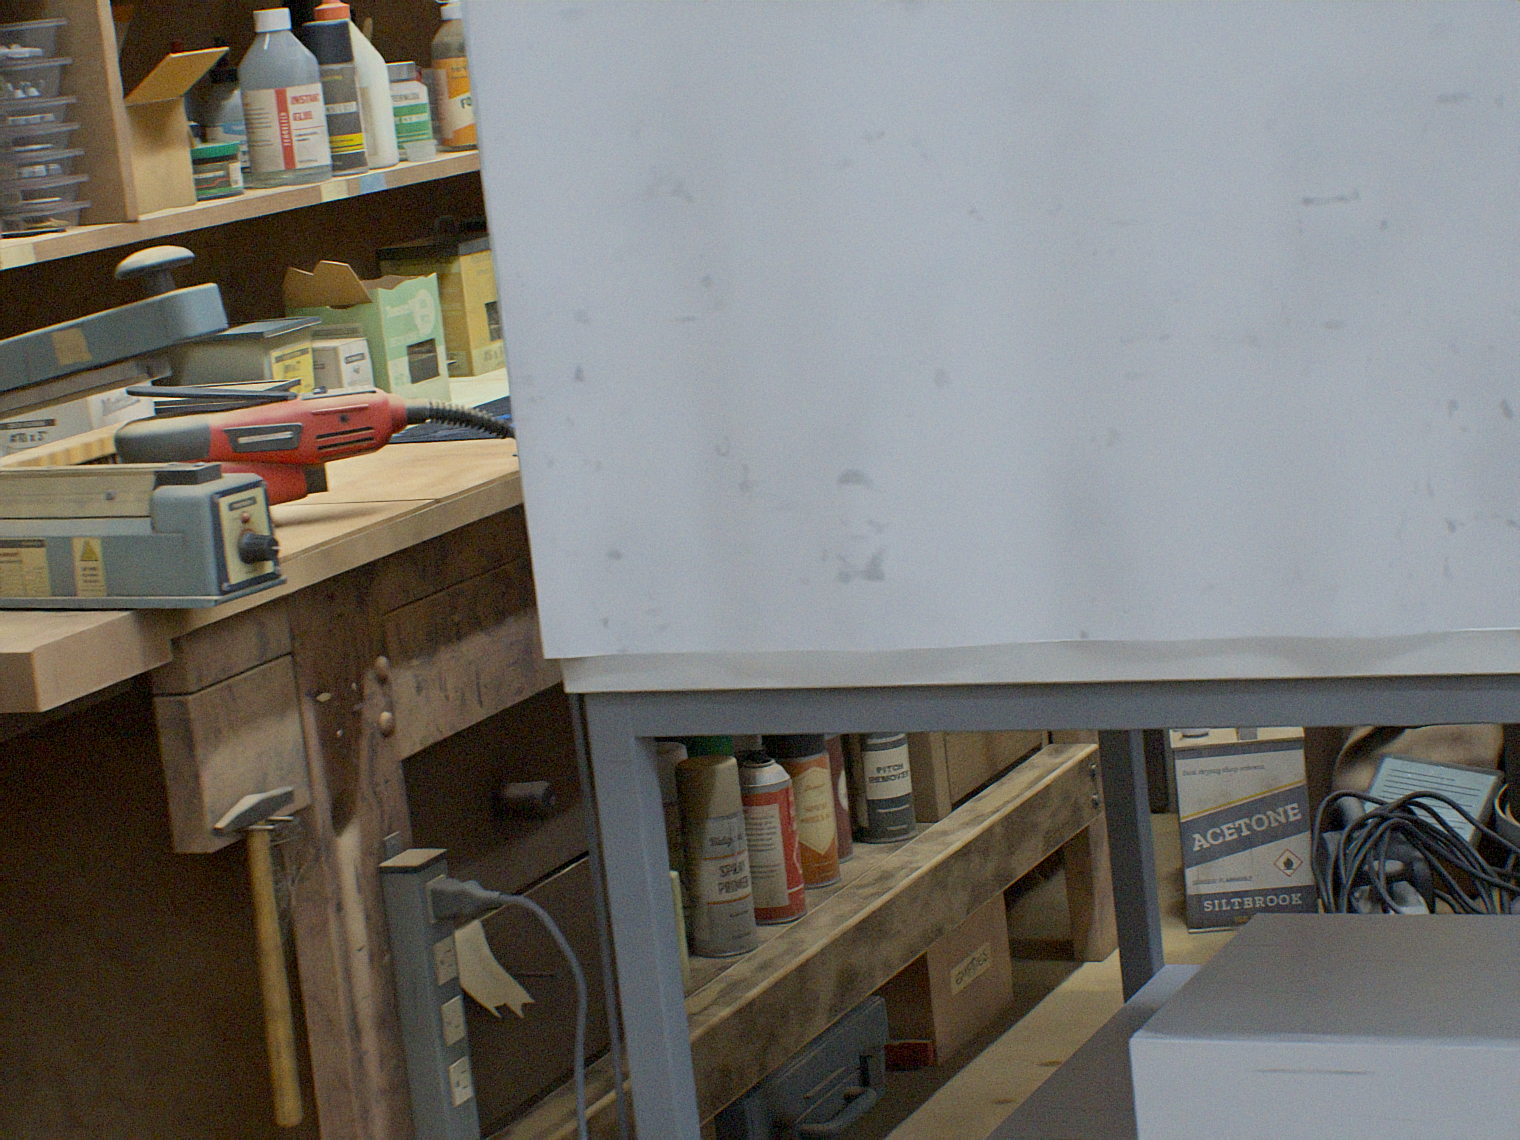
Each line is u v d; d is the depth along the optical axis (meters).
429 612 3.166
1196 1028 2.802
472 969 3.261
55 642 2.625
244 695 2.903
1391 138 2.376
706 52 2.549
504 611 3.285
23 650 2.604
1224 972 2.939
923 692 2.603
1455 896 4.619
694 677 2.661
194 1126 3.276
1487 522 2.409
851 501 2.560
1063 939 4.767
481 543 3.249
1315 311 2.410
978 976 4.416
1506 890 4.527
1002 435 2.524
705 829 3.799
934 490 2.540
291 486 3.043
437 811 3.246
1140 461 2.480
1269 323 2.429
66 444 3.198
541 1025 3.406
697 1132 2.779
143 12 3.880
